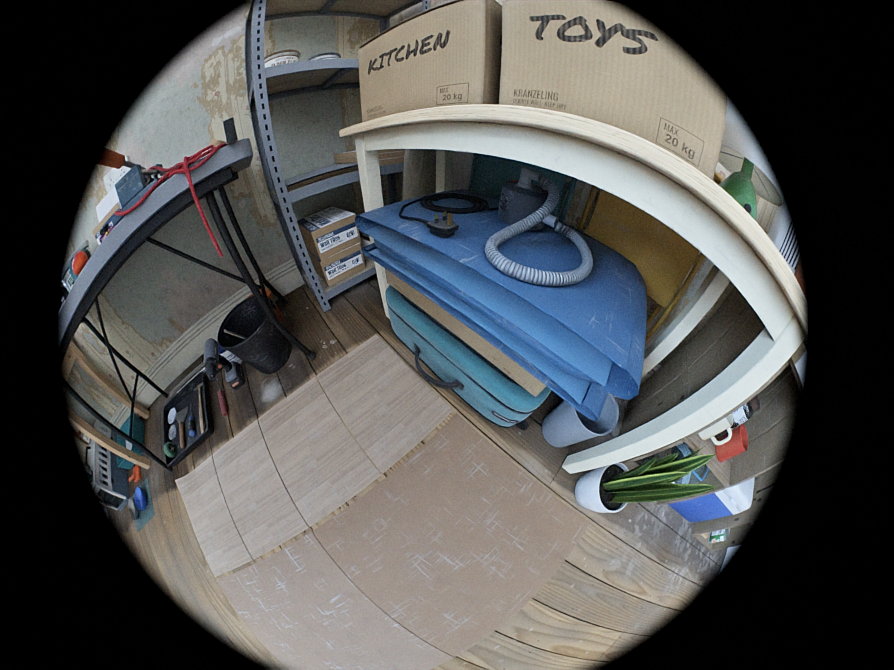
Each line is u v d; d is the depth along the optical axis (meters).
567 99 0.132
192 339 0.677
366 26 0.292
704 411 0.132
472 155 0.713
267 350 0.642
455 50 0.149
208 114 0.224
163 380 0.553
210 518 0.288
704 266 0.277
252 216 0.690
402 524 0.431
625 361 0.200
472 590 0.289
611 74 0.065
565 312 0.254
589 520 0.381
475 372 0.524
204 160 0.165
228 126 0.157
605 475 0.383
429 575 0.328
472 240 0.375
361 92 0.311
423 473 0.532
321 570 0.300
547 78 0.125
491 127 0.208
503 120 0.168
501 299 0.349
